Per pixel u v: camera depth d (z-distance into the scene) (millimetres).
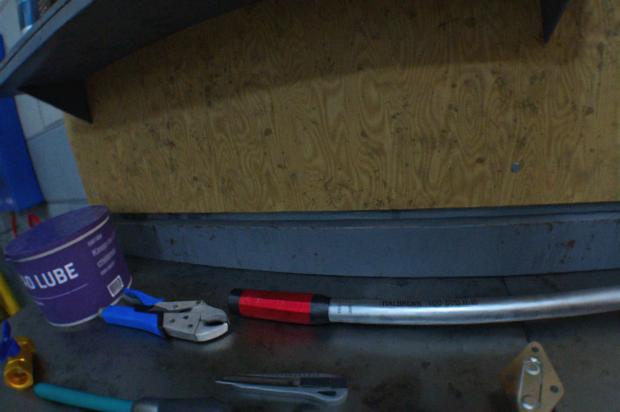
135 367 279
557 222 277
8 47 540
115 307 363
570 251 280
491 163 292
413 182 332
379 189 349
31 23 307
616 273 254
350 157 346
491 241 315
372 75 303
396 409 202
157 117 418
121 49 351
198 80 373
